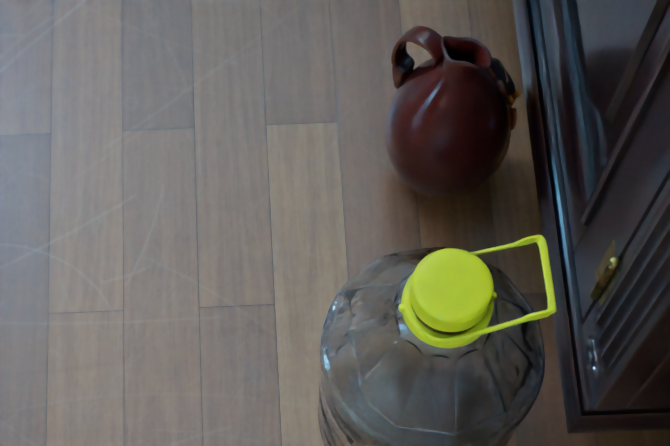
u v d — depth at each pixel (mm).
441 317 906
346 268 1271
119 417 1222
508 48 1354
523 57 1221
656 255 878
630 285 949
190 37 1364
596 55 1027
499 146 1200
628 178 947
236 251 1279
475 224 1286
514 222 1286
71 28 1369
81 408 1225
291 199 1297
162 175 1308
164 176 1308
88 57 1357
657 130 876
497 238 1280
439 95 1150
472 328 933
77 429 1218
